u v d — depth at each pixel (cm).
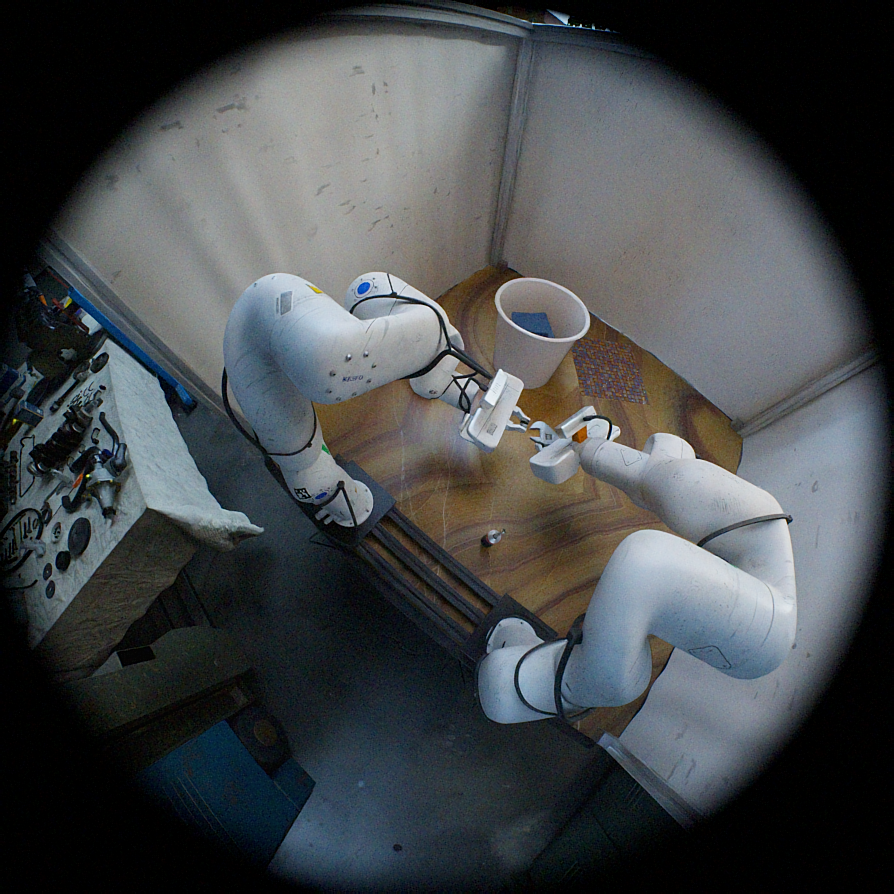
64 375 96.9
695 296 72.4
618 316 100.7
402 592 66.6
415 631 128.0
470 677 118.8
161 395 145.6
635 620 16.4
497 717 25.4
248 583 134.2
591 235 82.9
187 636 86.6
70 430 74.5
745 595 14.0
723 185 43.9
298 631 126.0
